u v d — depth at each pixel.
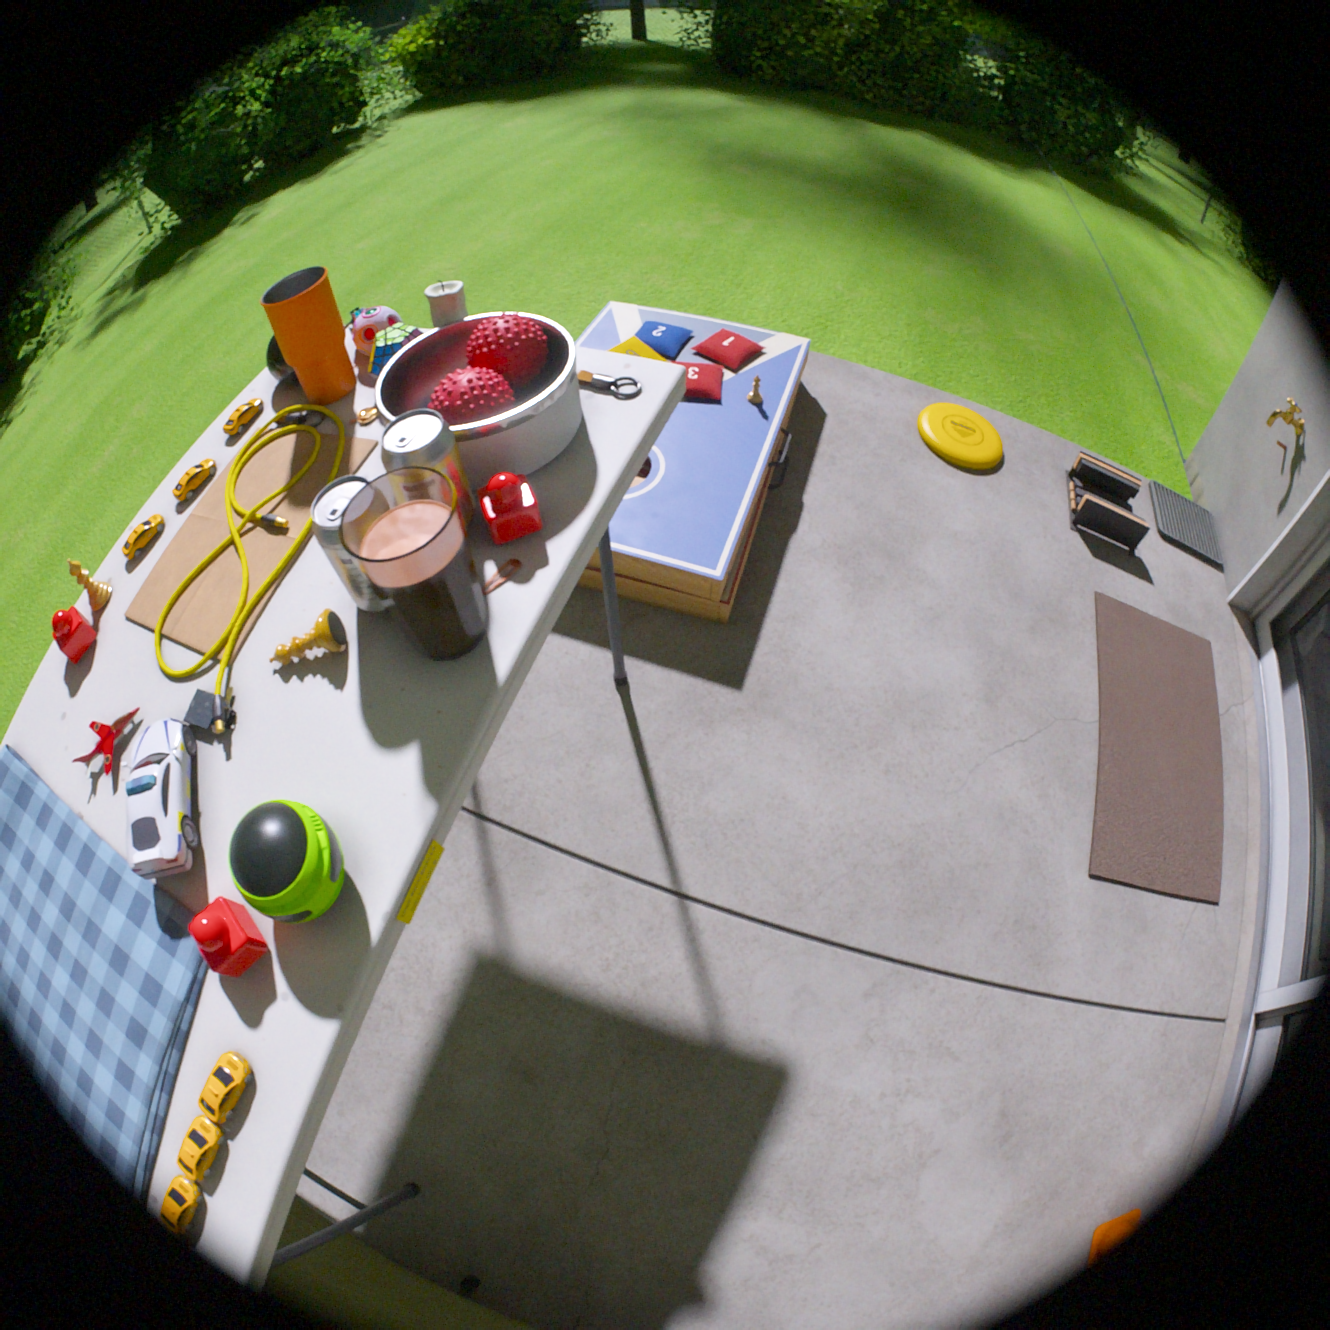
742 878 1.170
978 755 1.269
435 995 1.063
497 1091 0.978
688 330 1.699
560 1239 0.829
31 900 0.409
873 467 1.662
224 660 0.533
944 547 1.531
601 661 1.392
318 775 0.493
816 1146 0.915
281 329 0.607
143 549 0.628
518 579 0.581
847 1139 0.917
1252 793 1.167
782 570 1.497
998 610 1.441
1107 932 1.060
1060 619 1.427
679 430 1.513
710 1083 0.987
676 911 1.143
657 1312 0.742
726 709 1.334
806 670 1.373
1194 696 1.303
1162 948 1.021
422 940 1.114
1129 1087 0.879
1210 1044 0.881
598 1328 0.720
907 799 1.231
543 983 1.080
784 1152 0.913
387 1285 0.556
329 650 0.550
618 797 1.250
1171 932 1.035
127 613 0.577
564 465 0.649
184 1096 0.348
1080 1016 0.981
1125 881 1.100
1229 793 1.175
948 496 1.616
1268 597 1.321
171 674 0.535
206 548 0.614
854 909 1.132
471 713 0.519
